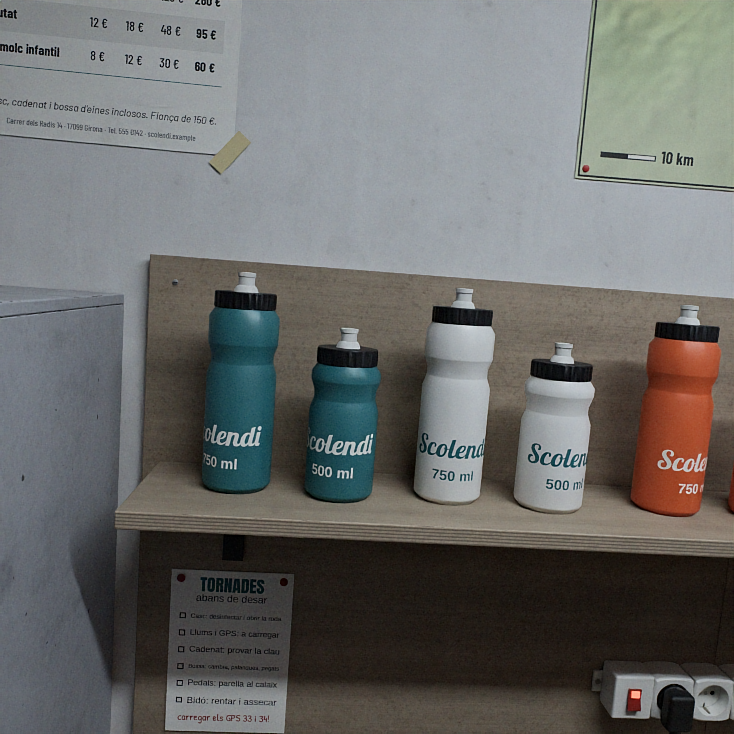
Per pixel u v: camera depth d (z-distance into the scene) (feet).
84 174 2.627
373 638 2.876
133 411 2.748
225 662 2.839
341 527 2.182
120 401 2.717
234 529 2.161
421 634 2.888
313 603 2.840
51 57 2.563
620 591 2.922
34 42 2.553
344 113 2.661
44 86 2.574
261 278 2.666
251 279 2.372
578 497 2.430
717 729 3.032
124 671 2.878
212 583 2.795
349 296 2.696
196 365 2.690
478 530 2.213
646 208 2.783
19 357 1.763
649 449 2.510
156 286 2.644
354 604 2.852
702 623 2.965
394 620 2.872
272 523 2.166
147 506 2.191
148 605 2.795
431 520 2.258
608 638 2.945
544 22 2.669
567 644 2.936
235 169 2.660
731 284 2.844
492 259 2.768
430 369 2.439
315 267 2.674
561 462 2.379
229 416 2.327
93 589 2.523
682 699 2.774
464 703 2.938
